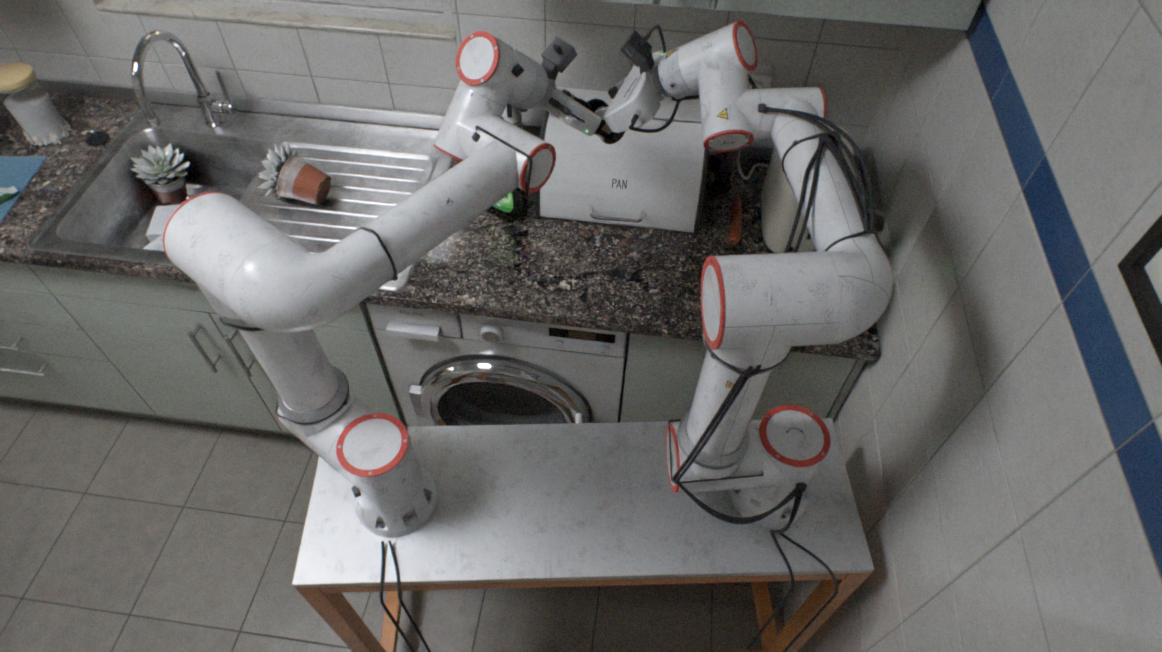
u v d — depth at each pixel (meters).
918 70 1.453
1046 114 0.957
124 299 1.748
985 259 1.080
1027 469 0.907
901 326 1.387
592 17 1.623
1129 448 0.730
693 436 1.138
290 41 1.778
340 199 1.739
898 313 1.411
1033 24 1.018
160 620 2.000
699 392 1.058
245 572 2.083
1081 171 0.865
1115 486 0.744
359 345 1.766
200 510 2.197
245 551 2.121
